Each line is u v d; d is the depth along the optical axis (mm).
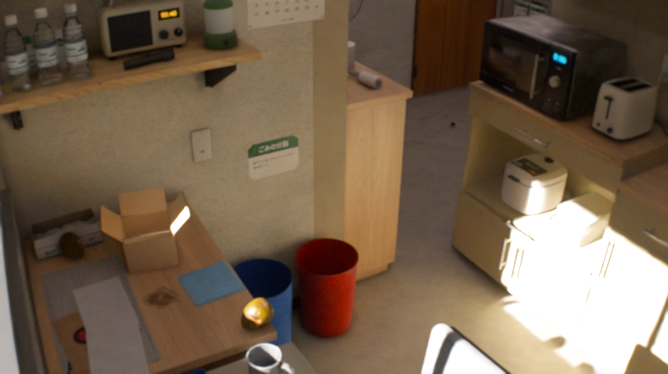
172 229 1750
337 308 2436
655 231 1906
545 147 2246
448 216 3366
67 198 1917
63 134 1816
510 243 2627
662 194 1913
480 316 2635
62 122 1798
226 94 2060
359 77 2568
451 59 4987
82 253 1785
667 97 2222
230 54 1708
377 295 2771
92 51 1751
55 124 1788
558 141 2232
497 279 2766
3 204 1442
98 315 1565
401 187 3649
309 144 2335
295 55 2129
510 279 2681
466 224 2885
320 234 2573
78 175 1904
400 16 4542
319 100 2267
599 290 2202
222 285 1699
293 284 2623
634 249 2007
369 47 4528
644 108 2062
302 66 2164
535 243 2481
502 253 2626
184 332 1530
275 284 2461
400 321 2615
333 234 2611
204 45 1758
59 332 1498
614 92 2041
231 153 2175
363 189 2618
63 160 1853
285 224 2451
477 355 1229
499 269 2737
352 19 4340
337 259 2583
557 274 2399
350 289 2431
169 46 1794
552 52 2165
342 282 2368
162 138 2008
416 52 4765
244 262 2396
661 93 2244
